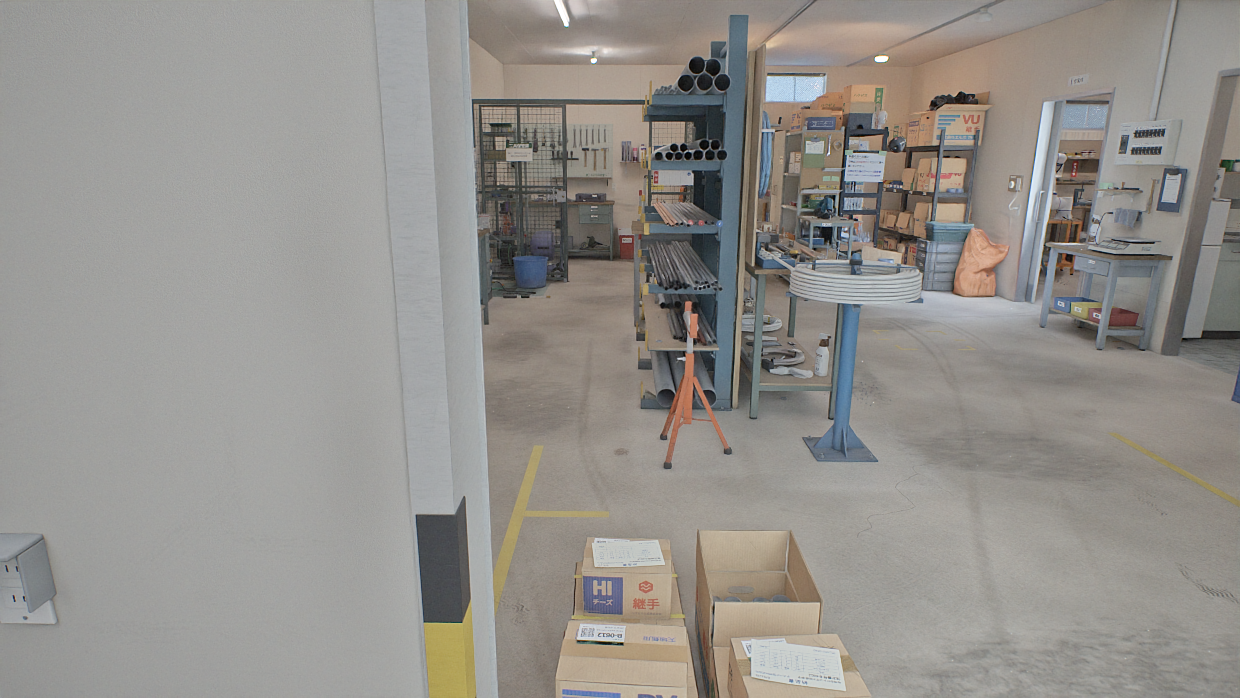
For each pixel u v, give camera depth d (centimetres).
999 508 298.4
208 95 73.2
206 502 85.1
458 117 85.0
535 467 336.0
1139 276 543.9
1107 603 233.9
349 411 81.9
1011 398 439.2
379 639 89.7
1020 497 308.4
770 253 390.8
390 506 84.9
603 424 391.8
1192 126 514.9
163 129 74.1
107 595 88.5
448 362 81.1
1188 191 518.3
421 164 74.3
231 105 73.4
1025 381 473.8
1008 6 627.0
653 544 199.7
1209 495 311.0
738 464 340.8
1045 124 703.0
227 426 82.5
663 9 650.1
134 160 74.9
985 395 444.6
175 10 71.1
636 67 1021.9
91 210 76.3
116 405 82.0
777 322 526.9
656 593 187.3
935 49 865.2
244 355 80.3
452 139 82.1
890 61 969.5
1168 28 532.4
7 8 71.2
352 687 91.6
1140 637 217.1
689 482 321.3
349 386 81.1
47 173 75.3
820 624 180.6
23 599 87.7
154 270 77.9
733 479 324.6
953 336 596.7
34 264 77.9
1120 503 303.3
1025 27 722.0
